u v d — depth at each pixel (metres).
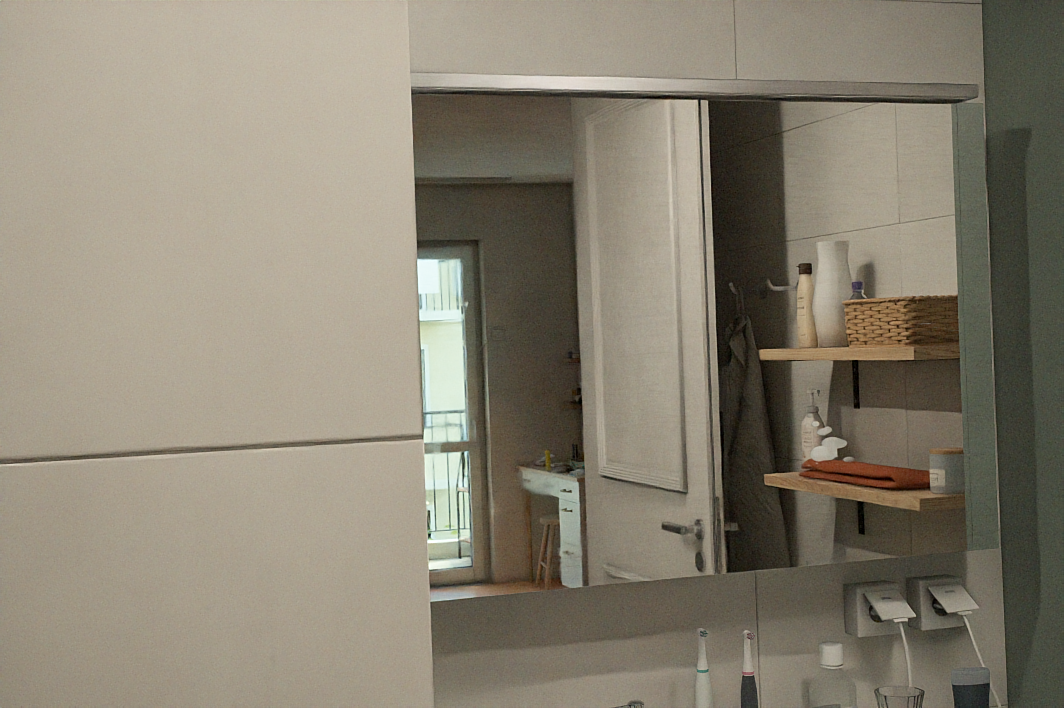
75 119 0.790
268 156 0.822
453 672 2.245
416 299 0.849
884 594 2.419
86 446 0.790
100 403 0.793
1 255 0.777
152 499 0.802
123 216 0.797
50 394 0.785
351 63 0.838
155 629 0.802
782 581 2.425
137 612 0.799
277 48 0.825
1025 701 2.514
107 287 0.794
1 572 0.777
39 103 0.784
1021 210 2.473
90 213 0.792
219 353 0.813
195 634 0.808
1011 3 2.480
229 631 0.814
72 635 0.788
